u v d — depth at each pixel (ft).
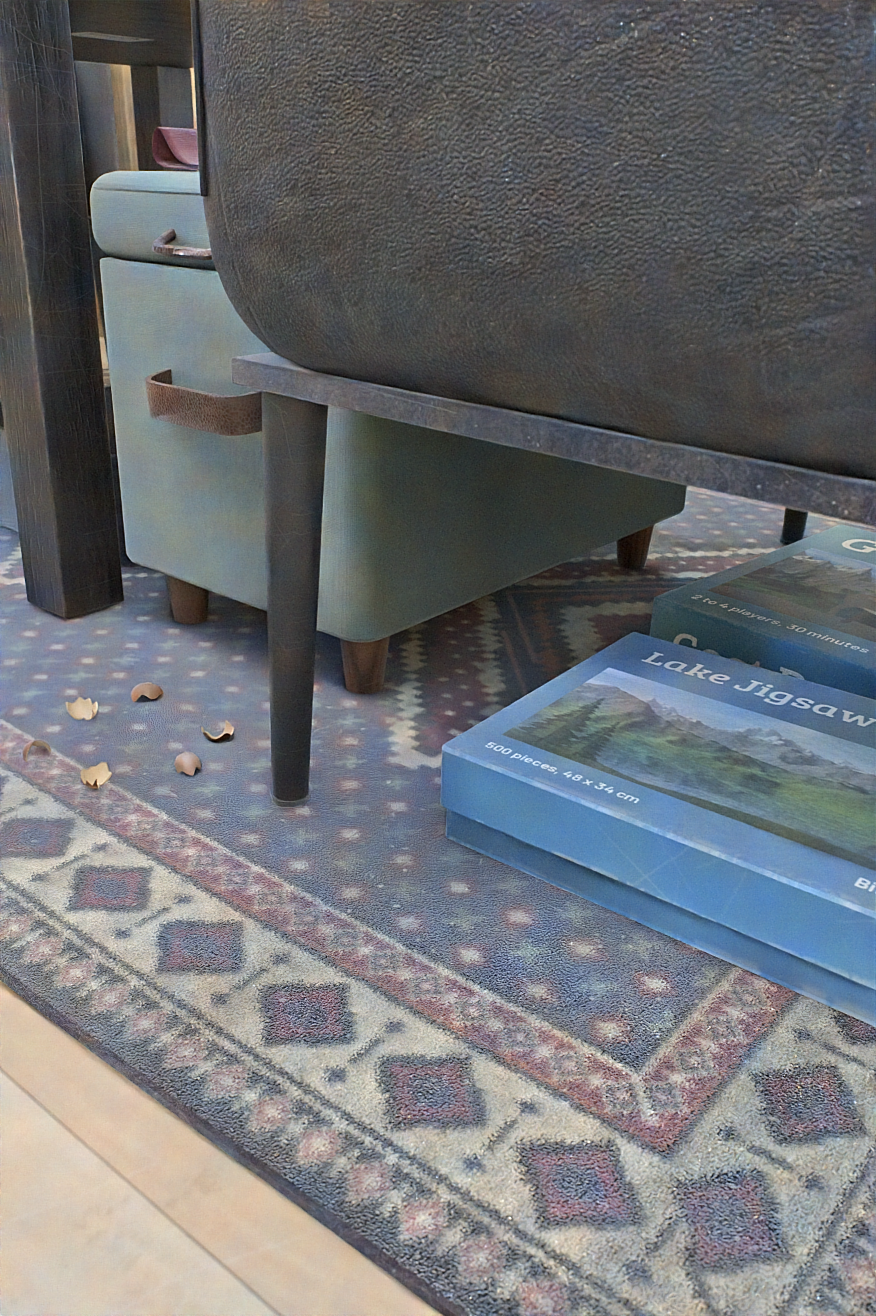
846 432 1.023
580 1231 1.153
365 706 2.253
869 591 2.422
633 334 1.109
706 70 0.980
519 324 1.195
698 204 1.020
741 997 1.488
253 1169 1.218
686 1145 1.259
